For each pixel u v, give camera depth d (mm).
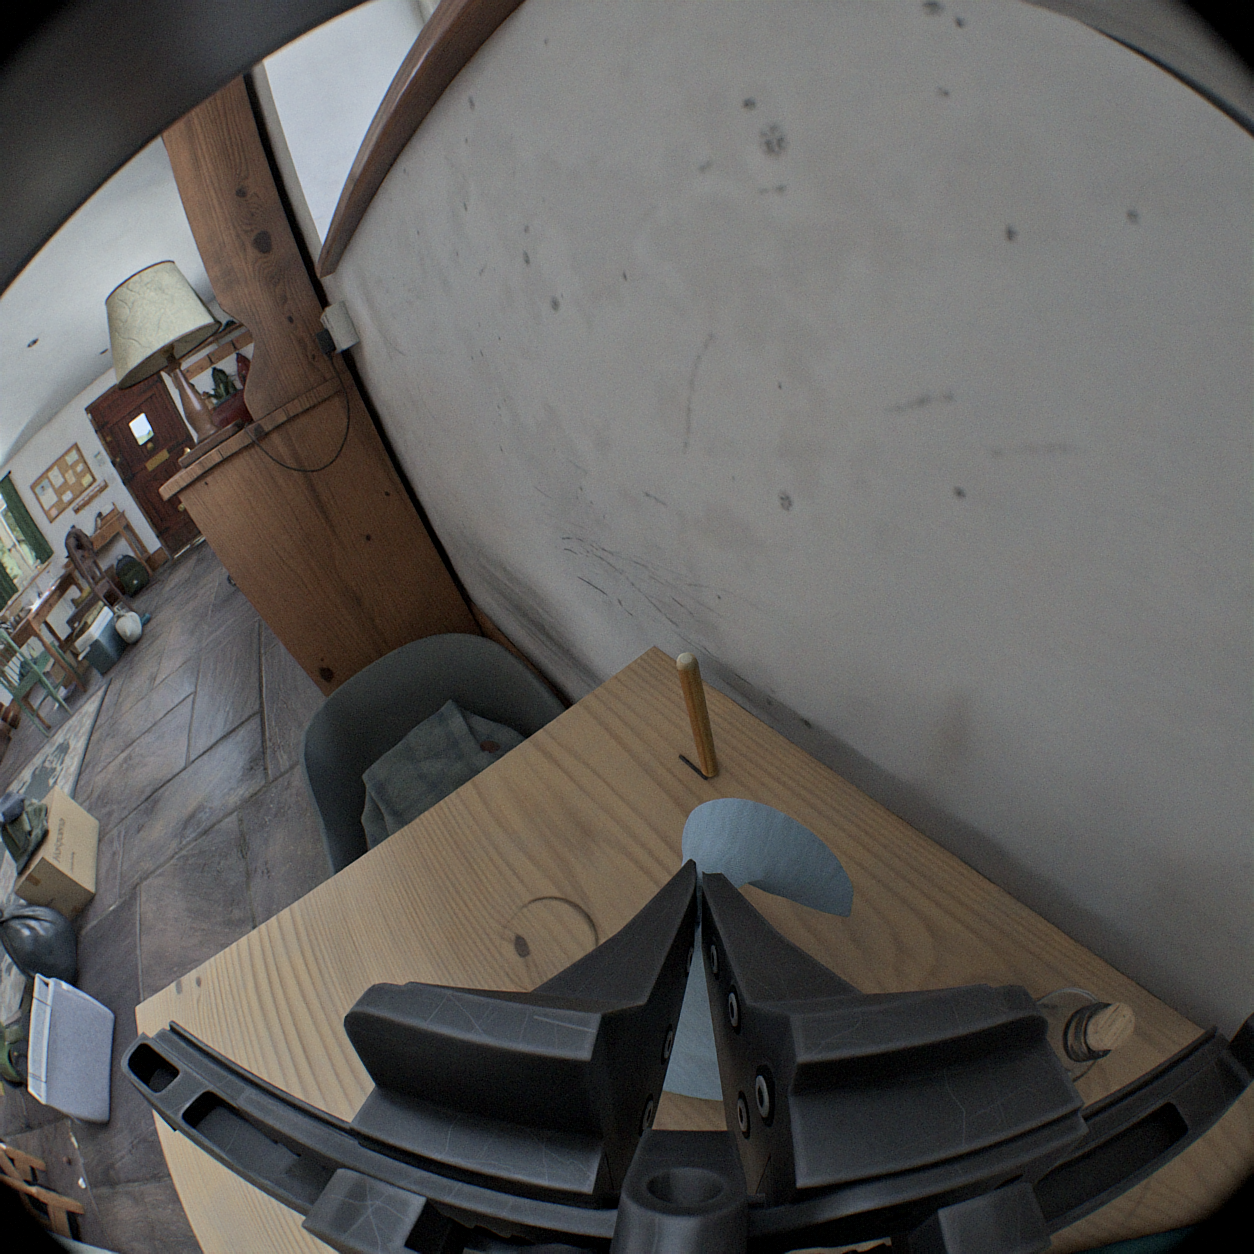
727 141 119
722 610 315
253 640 1950
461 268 316
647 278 194
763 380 183
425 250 343
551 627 732
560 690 986
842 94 81
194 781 1321
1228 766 79
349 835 969
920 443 144
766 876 101
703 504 267
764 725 301
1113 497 95
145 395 3330
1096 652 120
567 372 296
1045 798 165
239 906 924
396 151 260
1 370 1097
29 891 735
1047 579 127
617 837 269
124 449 3403
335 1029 198
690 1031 125
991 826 203
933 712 205
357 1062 182
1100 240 59
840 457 176
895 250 108
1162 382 66
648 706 336
